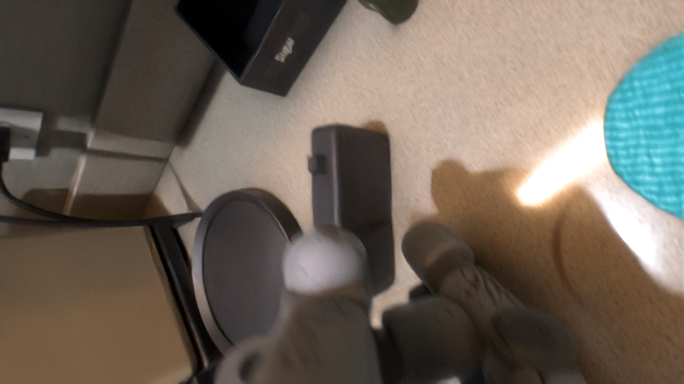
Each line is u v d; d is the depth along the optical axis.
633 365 0.159
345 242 0.085
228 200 0.342
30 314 0.290
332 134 0.190
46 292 0.308
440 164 0.219
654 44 0.154
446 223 0.216
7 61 0.292
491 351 0.090
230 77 0.370
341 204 0.189
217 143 0.387
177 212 0.449
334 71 0.276
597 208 0.167
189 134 0.428
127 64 0.333
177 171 0.449
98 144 0.383
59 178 0.411
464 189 0.209
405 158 0.235
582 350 0.171
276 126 0.322
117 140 0.393
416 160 0.229
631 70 0.154
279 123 0.319
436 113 0.220
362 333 0.061
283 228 0.284
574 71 0.173
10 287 0.295
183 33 0.341
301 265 0.082
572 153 0.174
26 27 0.282
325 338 0.056
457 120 0.212
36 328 0.286
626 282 0.161
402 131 0.236
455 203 0.213
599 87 0.167
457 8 0.212
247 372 0.088
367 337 0.062
